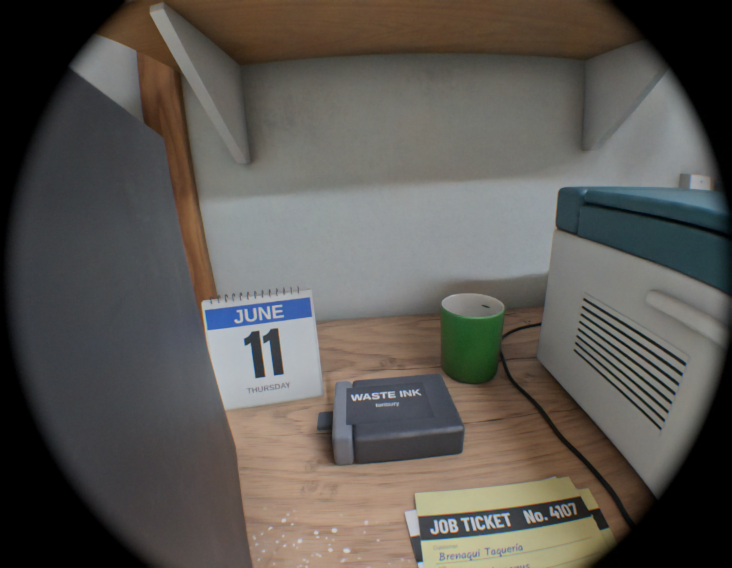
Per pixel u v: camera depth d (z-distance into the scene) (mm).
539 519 223
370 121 497
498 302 407
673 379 207
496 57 470
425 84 481
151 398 104
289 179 520
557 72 478
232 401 372
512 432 318
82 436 55
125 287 101
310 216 540
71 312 63
